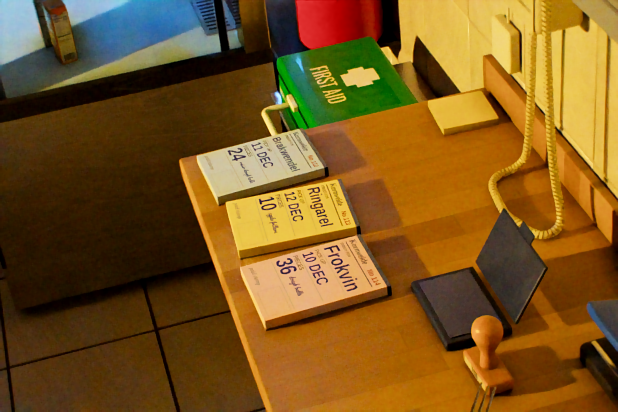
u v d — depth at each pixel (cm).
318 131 175.0
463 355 134.7
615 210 145.6
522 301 136.6
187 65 246.1
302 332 141.9
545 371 133.0
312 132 175.0
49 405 248.3
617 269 145.0
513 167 161.4
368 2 216.2
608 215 147.2
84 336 263.7
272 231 155.2
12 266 260.3
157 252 267.7
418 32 210.8
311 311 143.2
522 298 136.7
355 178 165.0
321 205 158.5
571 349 135.3
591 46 144.8
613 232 147.0
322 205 158.5
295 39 318.9
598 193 148.7
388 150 169.4
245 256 153.5
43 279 263.9
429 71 210.0
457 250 150.8
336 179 165.2
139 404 245.8
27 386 253.4
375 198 160.9
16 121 243.0
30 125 244.2
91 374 254.2
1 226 254.5
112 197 257.6
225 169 167.3
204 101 251.2
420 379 134.0
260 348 140.5
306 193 161.0
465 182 161.7
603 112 145.8
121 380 251.8
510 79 171.0
